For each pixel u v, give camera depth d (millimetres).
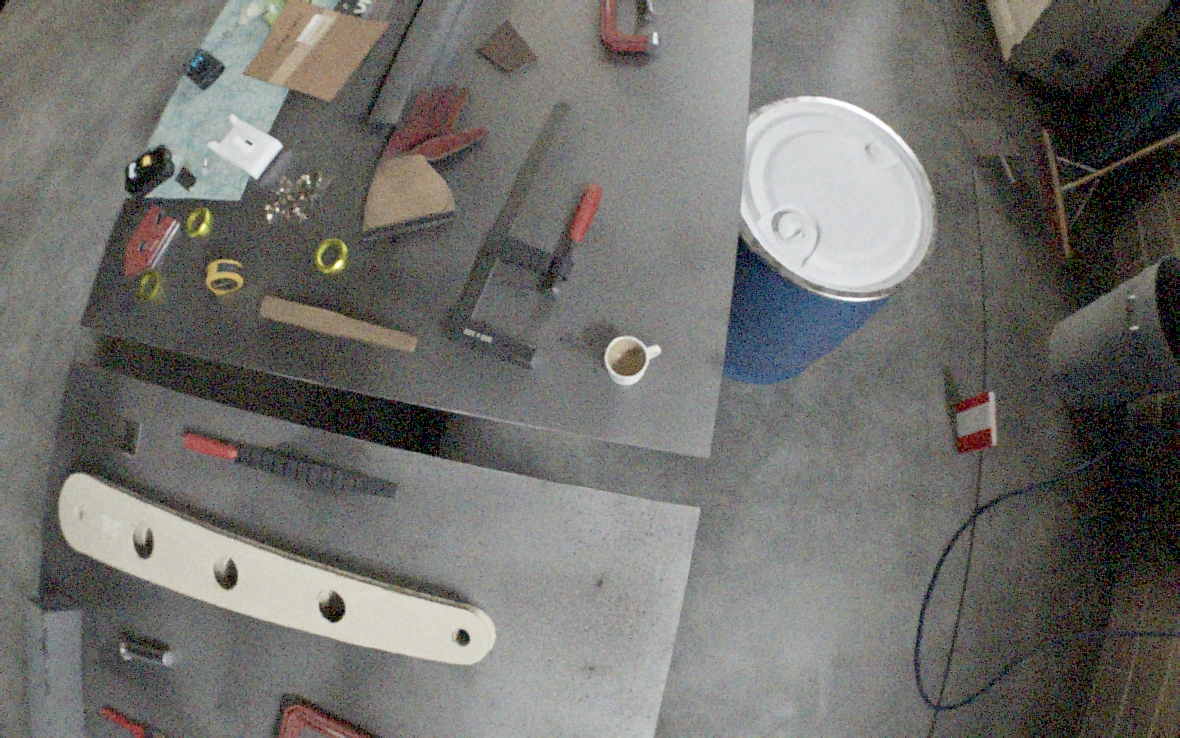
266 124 1017
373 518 850
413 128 959
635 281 914
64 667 733
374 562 836
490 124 986
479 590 824
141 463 878
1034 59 1860
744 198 1099
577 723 776
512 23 1041
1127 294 1302
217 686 791
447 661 759
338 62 1037
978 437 1567
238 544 800
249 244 958
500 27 1032
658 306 904
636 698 782
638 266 919
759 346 1415
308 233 956
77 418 902
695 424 865
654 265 918
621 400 876
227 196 984
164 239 964
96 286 963
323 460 871
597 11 1040
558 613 814
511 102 995
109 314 947
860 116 1122
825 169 1095
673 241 926
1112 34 1477
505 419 876
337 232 953
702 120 974
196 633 811
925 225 1072
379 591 782
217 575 826
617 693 785
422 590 825
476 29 1041
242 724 776
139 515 812
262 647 807
